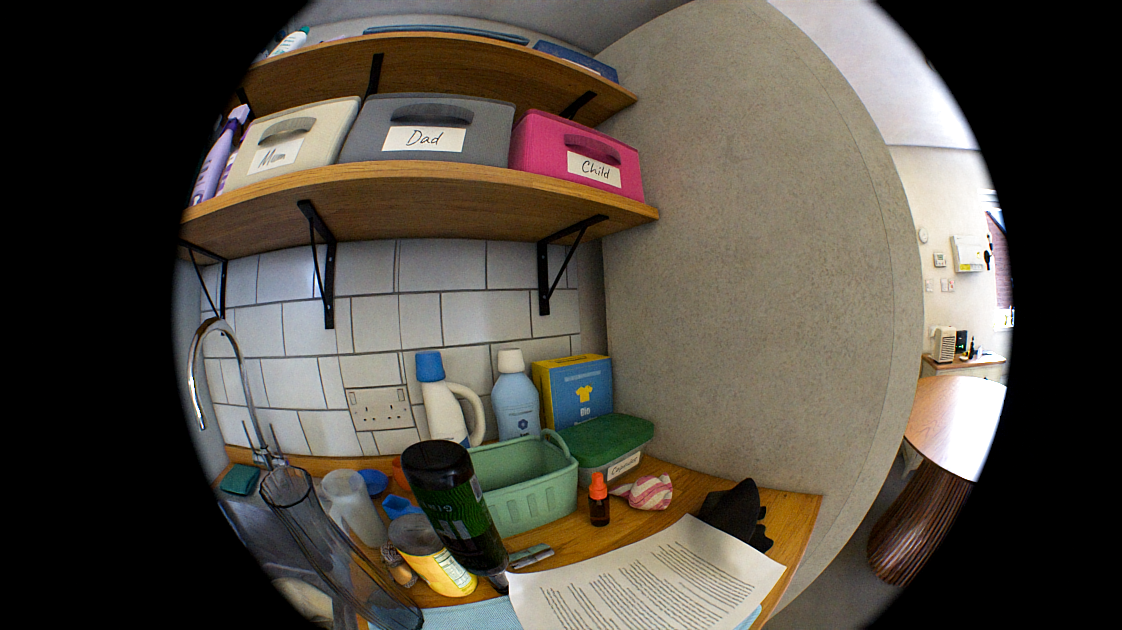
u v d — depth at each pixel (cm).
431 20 28.1
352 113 14.7
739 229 36.3
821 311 26.6
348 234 30.6
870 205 17.2
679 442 46.4
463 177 25.9
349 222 26.4
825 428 24.4
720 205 38.3
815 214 25.6
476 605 11.2
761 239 33.5
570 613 12.4
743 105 29.8
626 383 57.2
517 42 32.3
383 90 24.4
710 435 41.2
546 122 33.6
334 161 16.0
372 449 33.7
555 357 63.1
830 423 23.8
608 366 58.3
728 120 33.2
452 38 19.5
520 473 42.0
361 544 12.5
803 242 28.0
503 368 47.3
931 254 42.8
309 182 12.3
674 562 20.2
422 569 11.1
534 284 60.1
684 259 45.0
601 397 57.1
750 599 8.9
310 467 19.9
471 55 26.1
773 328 33.0
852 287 22.1
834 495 19.0
